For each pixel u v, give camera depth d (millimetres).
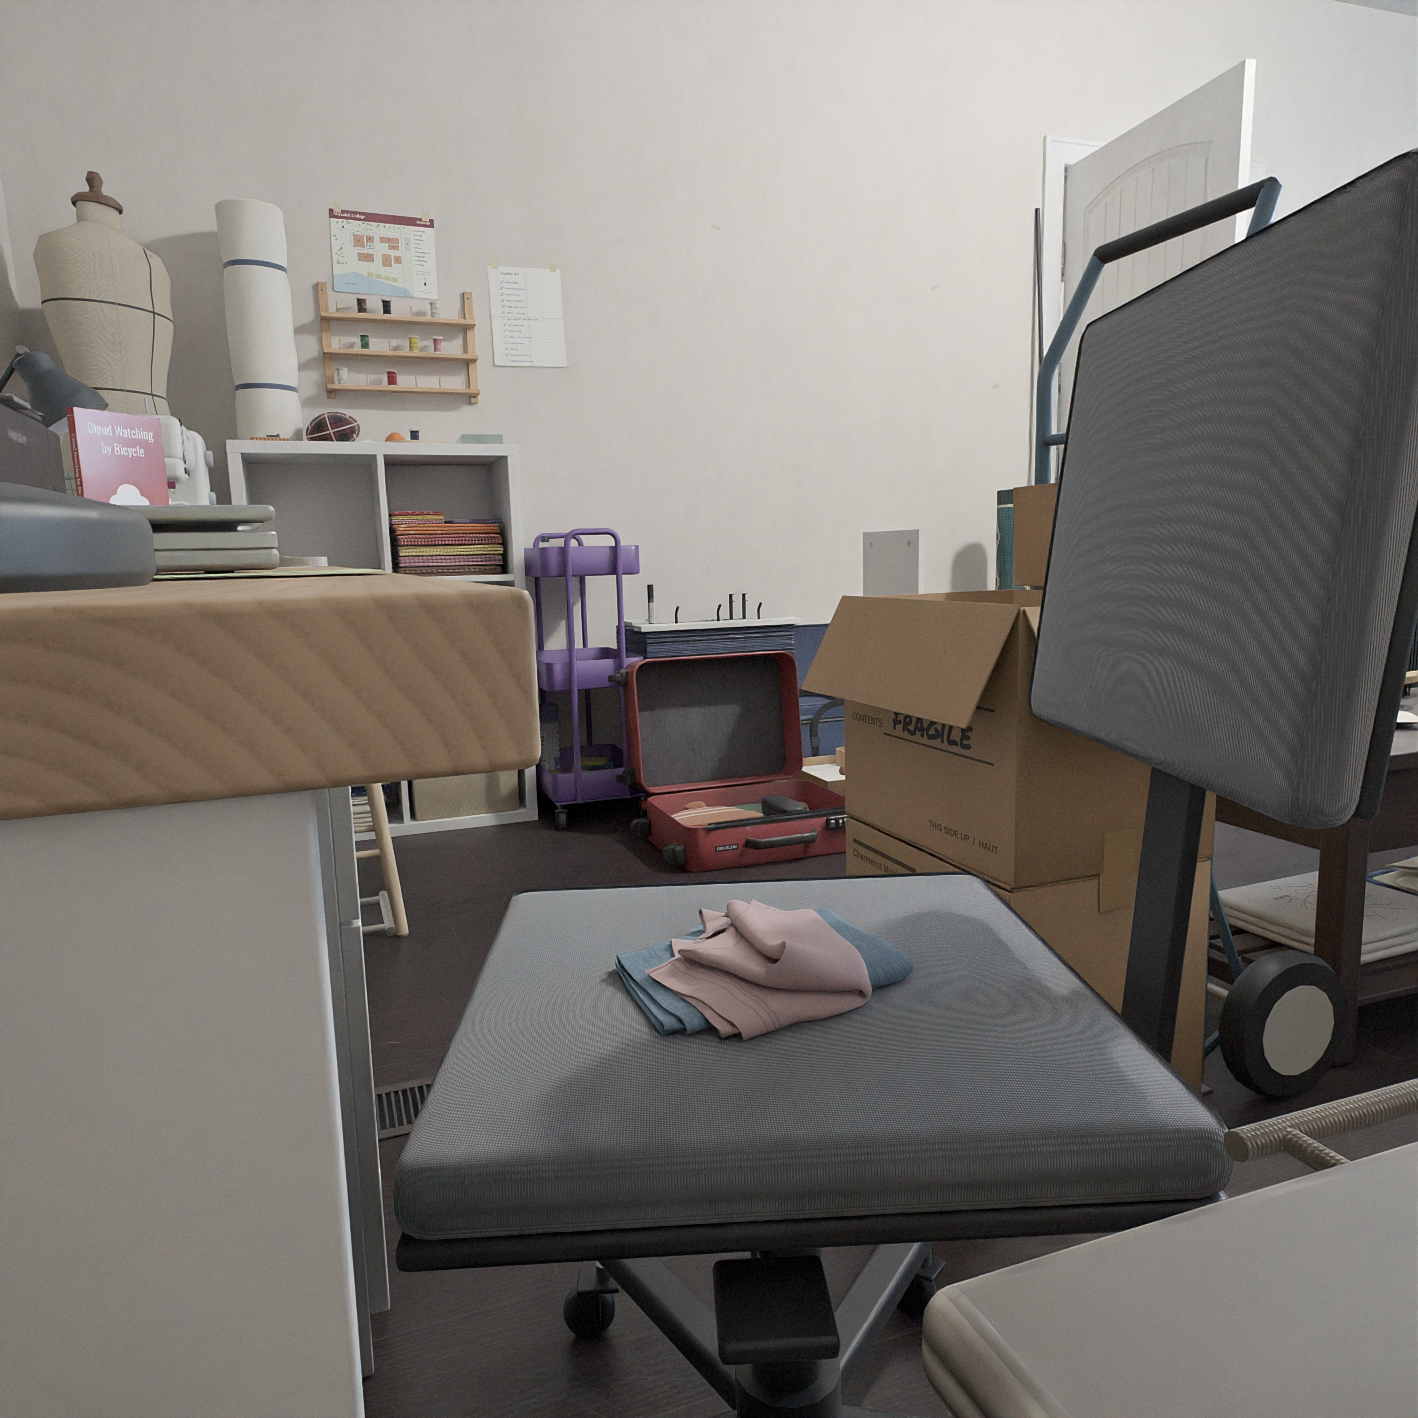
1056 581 867
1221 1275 207
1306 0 3943
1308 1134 274
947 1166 523
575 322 3142
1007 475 3758
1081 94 3656
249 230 2628
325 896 889
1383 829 1455
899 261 3494
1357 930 1453
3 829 126
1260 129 3949
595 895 916
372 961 1957
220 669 127
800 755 2915
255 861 137
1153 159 3263
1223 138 2983
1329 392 532
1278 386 571
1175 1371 183
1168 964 719
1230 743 591
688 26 3146
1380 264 506
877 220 3447
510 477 2822
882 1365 961
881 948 707
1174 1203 537
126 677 123
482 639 137
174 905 134
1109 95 3697
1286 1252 213
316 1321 148
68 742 122
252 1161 142
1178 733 650
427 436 3035
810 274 3388
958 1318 198
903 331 3534
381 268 2931
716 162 3230
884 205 3448
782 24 3247
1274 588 561
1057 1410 176
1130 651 714
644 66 3115
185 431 2080
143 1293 139
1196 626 631
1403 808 1463
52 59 2609
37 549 185
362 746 134
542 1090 581
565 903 892
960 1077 581
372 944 2044
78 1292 136
